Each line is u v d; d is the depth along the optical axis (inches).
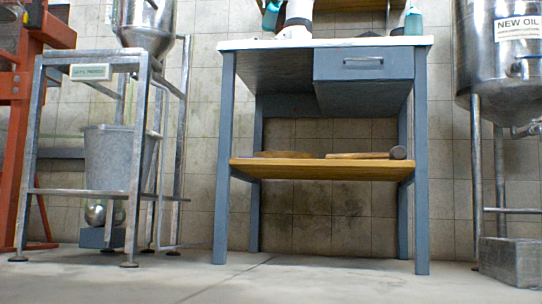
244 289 45.10
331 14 99.30
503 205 82.84
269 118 97.93
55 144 104.76
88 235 88.93
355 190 92.89
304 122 96.62
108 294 39.77
